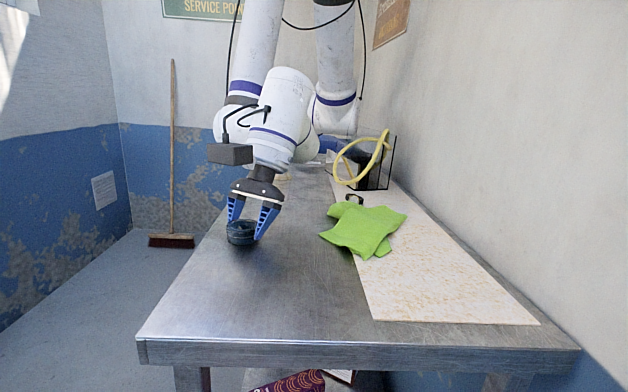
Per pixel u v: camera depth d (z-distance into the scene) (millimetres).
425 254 558
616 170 349
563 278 409
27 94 1375
